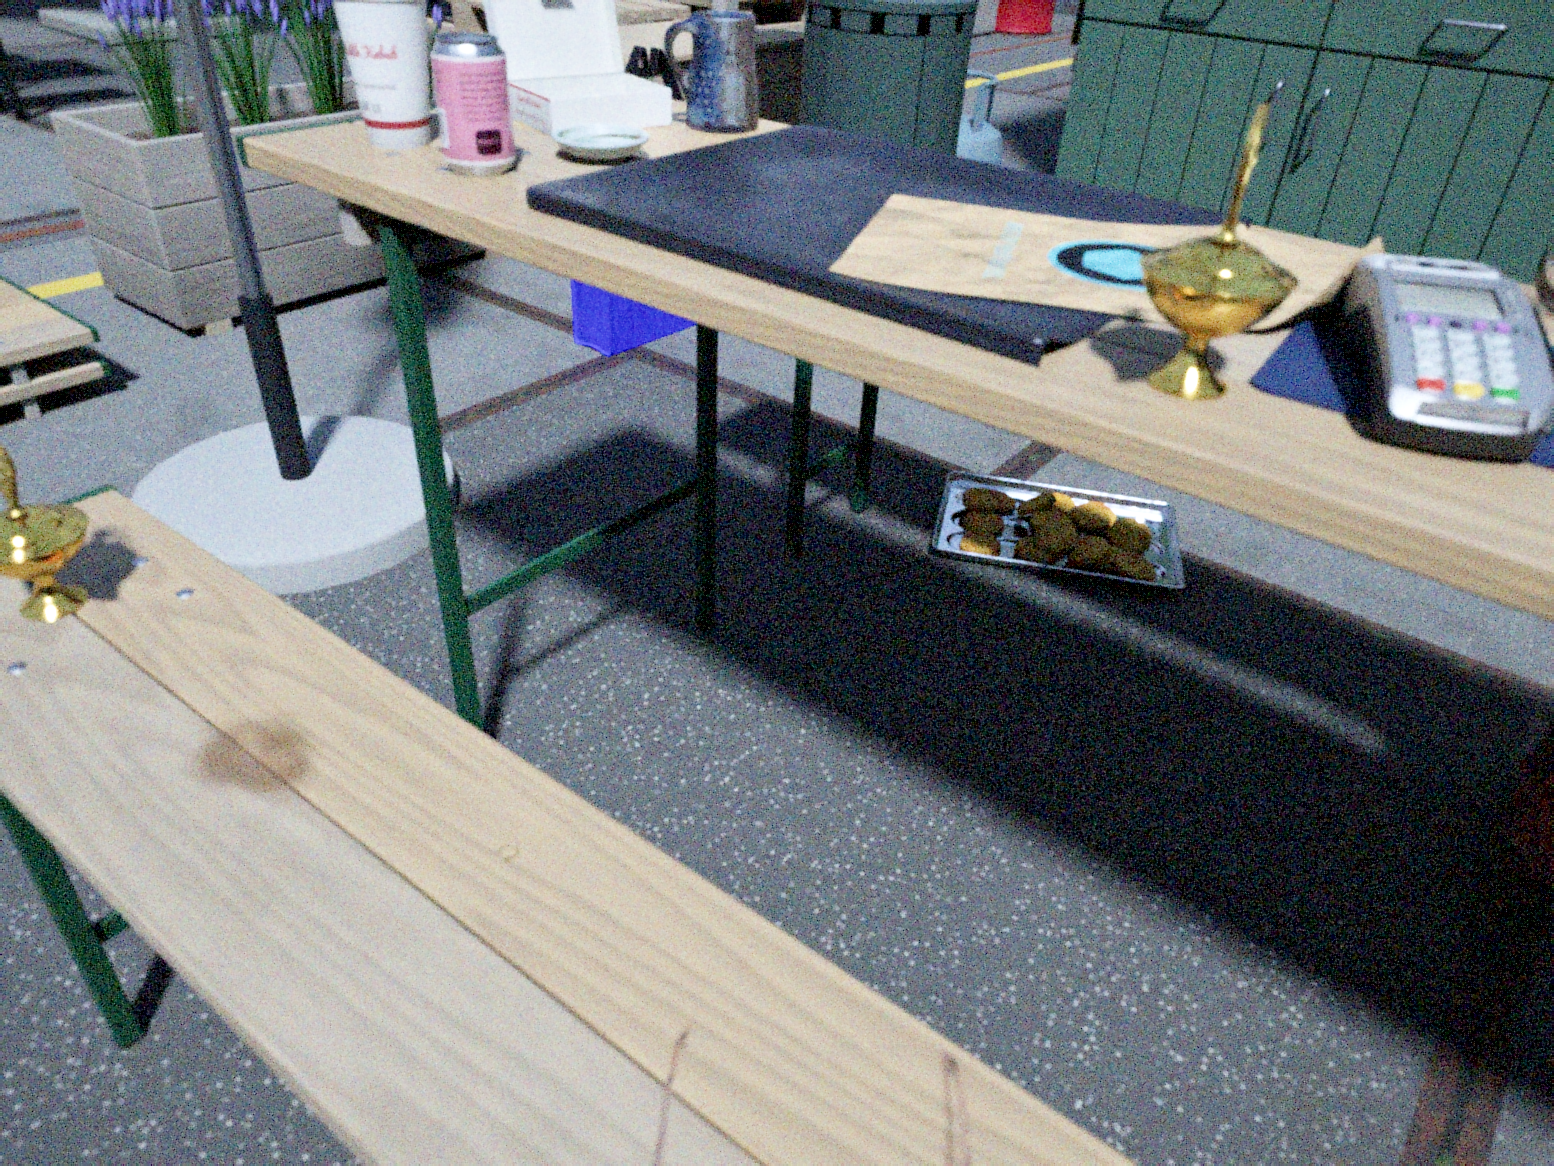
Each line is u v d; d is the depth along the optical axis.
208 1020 1.124
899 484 2.147
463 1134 0.569
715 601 1.786
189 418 2.238
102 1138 1.020
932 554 1.938
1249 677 1.685
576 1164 0.559
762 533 1.970
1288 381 0.685
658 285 0.811
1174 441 0.614
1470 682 1.701
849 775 1.465
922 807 1.422
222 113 1.578
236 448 1.987
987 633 1.748
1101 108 2.781
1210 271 0.617
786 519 1.878
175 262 2.465
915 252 0.871
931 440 2.315
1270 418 0.646
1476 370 0.602
